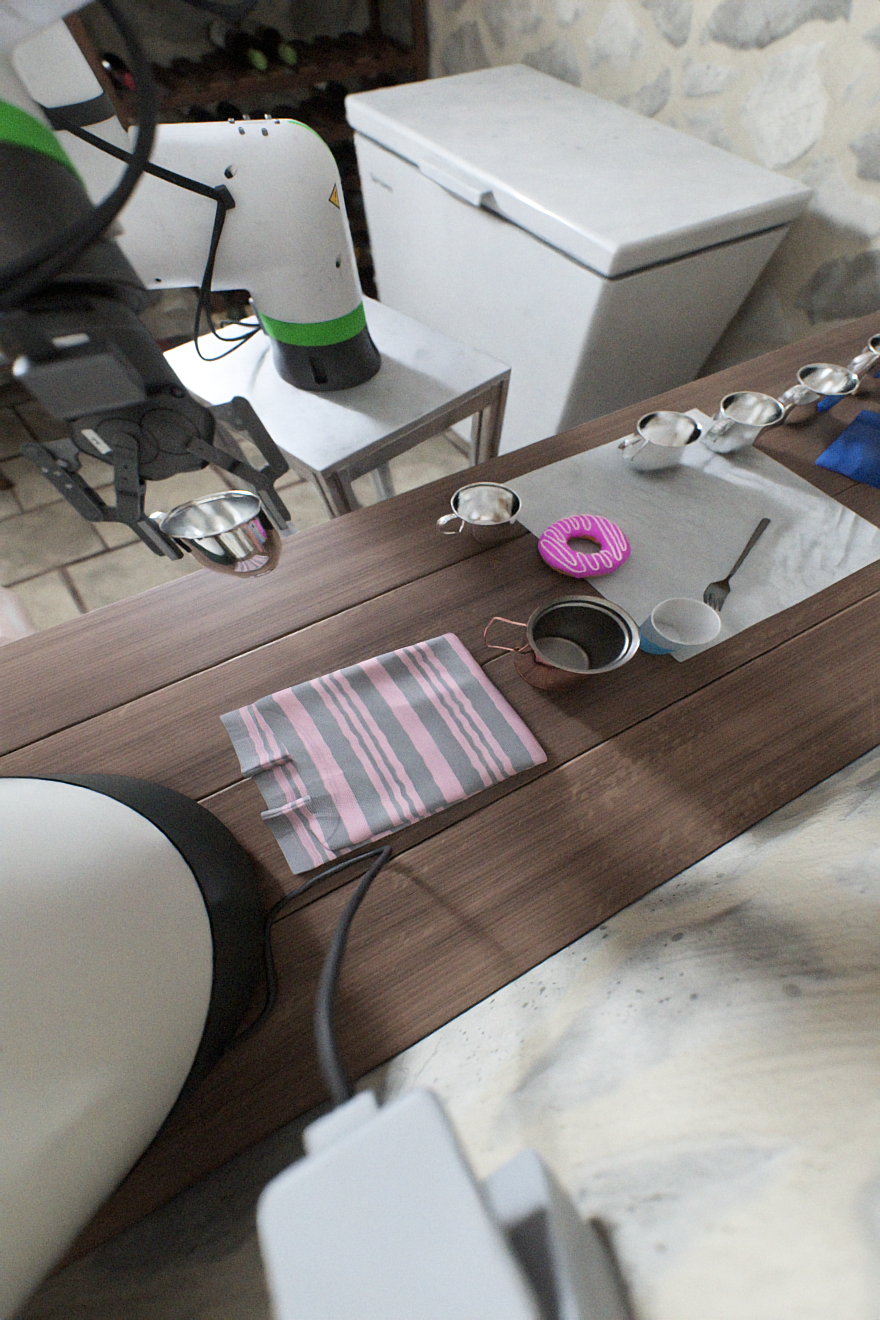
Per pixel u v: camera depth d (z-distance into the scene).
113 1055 0.196
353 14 1.421
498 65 1.286
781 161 0.972
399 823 0.389
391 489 1.232
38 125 0.185
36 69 0.337
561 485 0.559
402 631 0.476
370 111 1.036
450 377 0.630
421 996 0.347
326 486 0.590
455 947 0.360
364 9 1.422
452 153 0.947
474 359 0.647
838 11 0.797
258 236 0.440
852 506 0.549
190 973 0.256
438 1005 0.345
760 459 0.579
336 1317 0.113
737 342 1.269
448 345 0.659
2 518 1.575
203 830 0.347
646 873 0.383
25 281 0.190
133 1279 0.252
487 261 1.054
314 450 0.572
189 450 0.275
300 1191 0.129
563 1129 0.208
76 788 0.314
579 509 0.543
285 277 0.479
